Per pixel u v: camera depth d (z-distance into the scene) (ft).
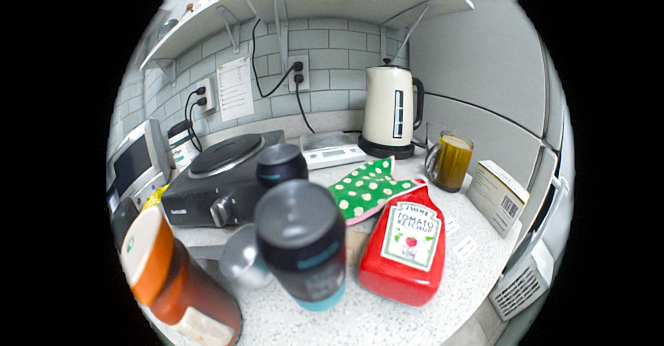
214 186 0.500
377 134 1.183
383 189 0.721
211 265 0.394
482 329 0.932
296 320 0.308
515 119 0.451
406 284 0.277
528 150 0.372
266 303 0.338
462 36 0.654
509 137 0.544
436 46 1.010
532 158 0.339
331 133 1.557
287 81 1.462
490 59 0.495
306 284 0.212
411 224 0.433
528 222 0.354
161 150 0.805
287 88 1.516
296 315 0.322
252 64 1.195
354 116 1.819
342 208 0.685
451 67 0.942
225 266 0.331
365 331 0.283
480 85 0.702
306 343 0.248
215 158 0.669
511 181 0.433
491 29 0.321
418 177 0.789
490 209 0.533
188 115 1.168
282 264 0.189
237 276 0.271
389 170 0.993
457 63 0.855
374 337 0.263
